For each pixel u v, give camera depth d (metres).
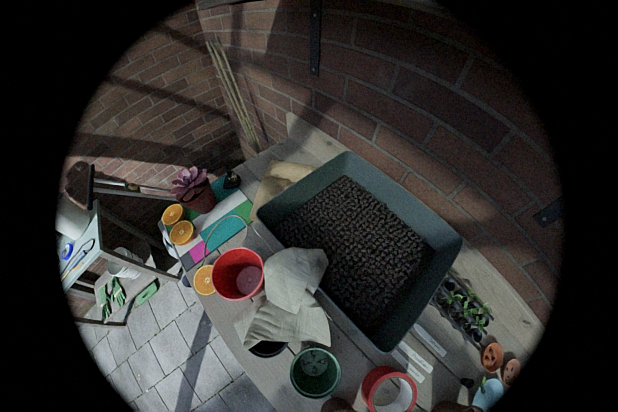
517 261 0.264
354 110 0.383
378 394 0.293
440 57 0.189
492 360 0.292
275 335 0.273
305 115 0.525
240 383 0.911
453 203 0.333
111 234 0.918
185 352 0.972
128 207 0.926
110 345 0.905
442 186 0.332
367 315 0.326
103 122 0.544
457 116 0.231
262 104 0.669
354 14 0.223
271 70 0.490
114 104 0.537
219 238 0.449
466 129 0.232
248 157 1.316
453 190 0.317
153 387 0.824
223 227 0.464
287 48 0.384
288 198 0.401
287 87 0.495
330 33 0.282
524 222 0.223
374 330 0.313
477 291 0.371
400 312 0.316
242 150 1.326
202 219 0.475
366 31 0.236
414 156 0.344
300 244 0.395
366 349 0.338
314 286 0.286
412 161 0.355
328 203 0.446
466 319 0.332
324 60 0.342
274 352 0.280
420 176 0.362
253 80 0.598
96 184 0.682
